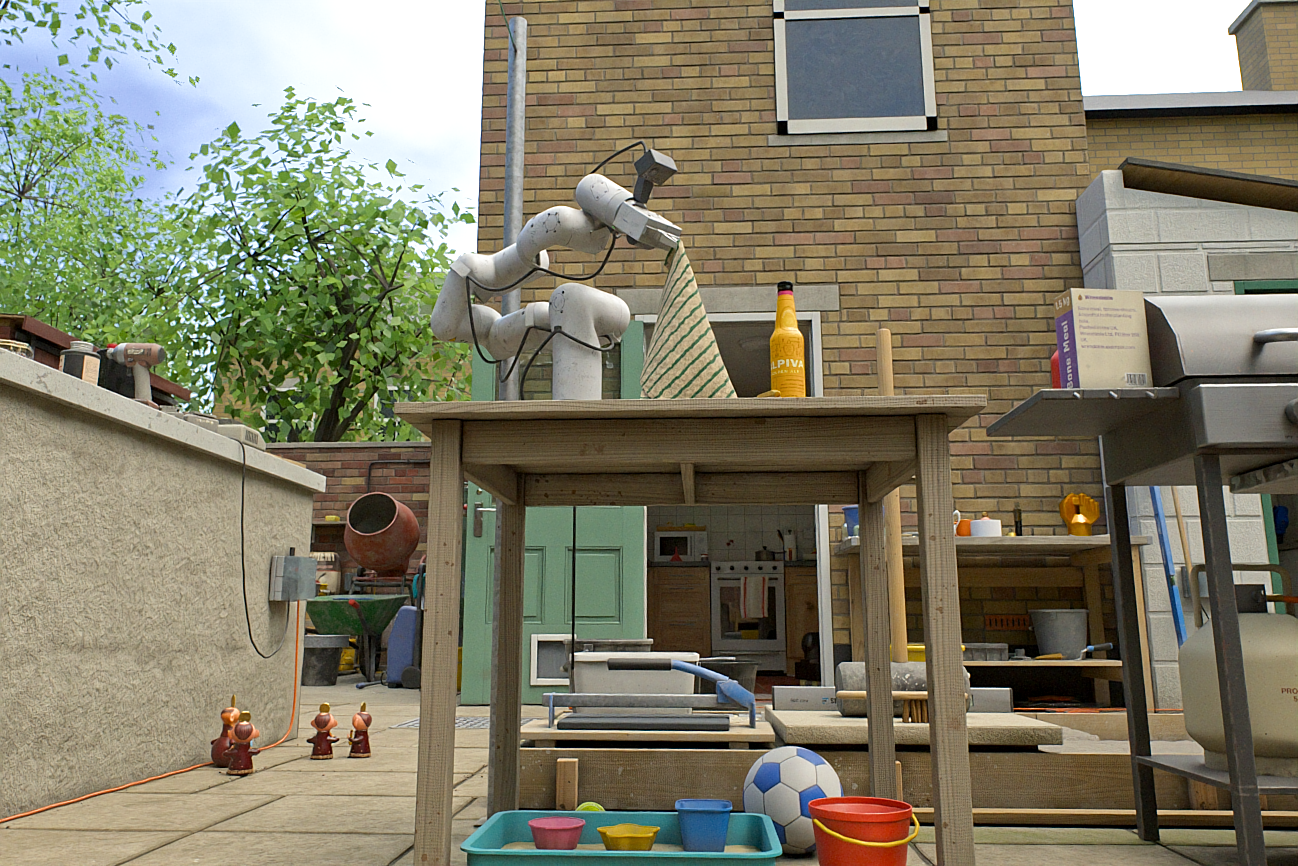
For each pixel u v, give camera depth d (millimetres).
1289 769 1712
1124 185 5555
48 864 1765
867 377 5663
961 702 1456
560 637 5356
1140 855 1835
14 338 6150
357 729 3214
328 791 2540
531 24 6253
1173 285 5251
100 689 2537
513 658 2079
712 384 1781
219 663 3168
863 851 1467
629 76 6136
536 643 5341
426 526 9454
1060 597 5358
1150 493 5009
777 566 8495
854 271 5794
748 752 2296
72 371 2538
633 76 6134
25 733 2258
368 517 8765
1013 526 5450
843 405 1517
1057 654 4905
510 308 2336
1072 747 2671
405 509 8492
